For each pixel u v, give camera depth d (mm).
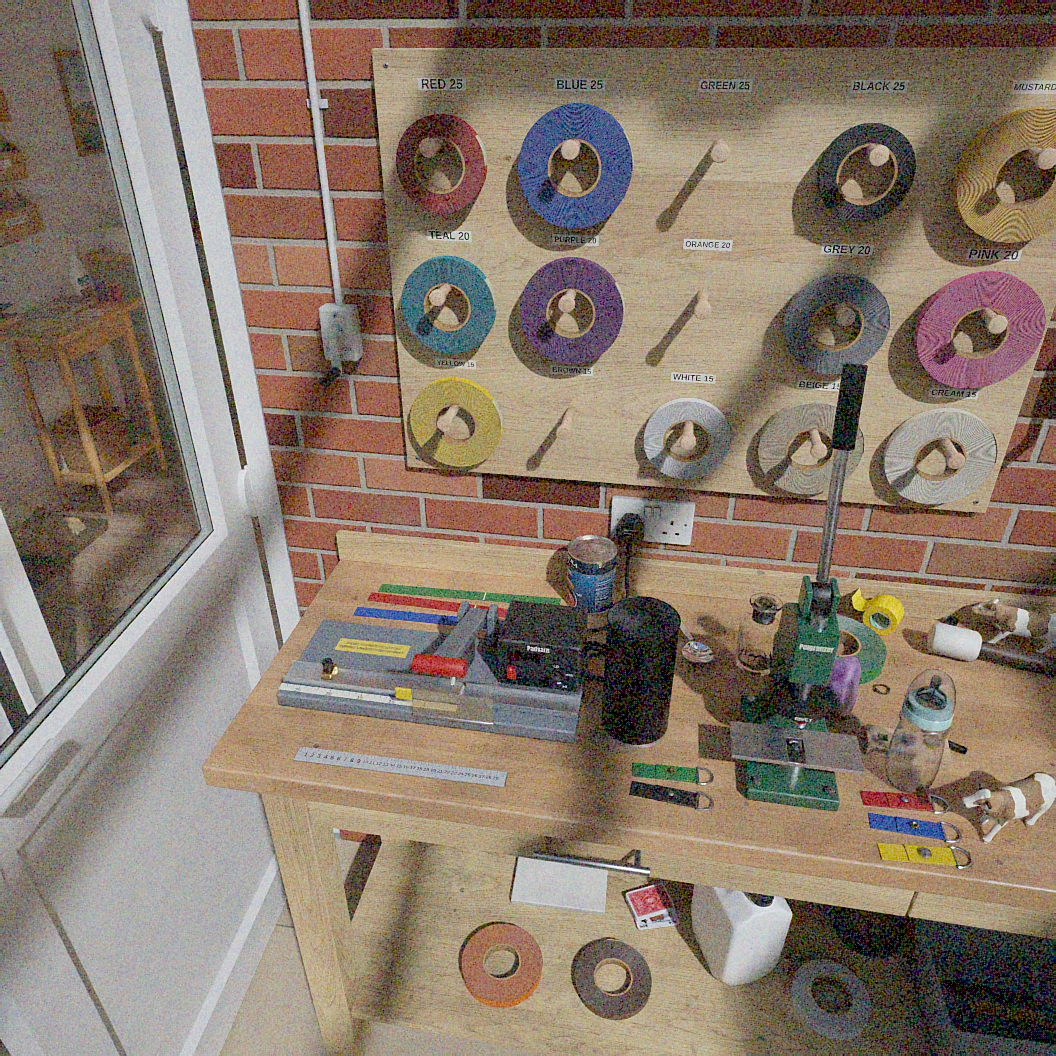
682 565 1493
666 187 1173
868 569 1449
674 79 1102
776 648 1183
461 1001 1579
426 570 1590
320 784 1142
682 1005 1570
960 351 1196
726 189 1160
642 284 1249
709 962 1620
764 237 1184
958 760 1172
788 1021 1544
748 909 1480
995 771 1155
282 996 1788
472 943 1658
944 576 1429
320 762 1172
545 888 1770
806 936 1688
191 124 1278
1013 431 1279
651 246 1218
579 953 1660
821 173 1098
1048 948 1589
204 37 1195
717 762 1171
